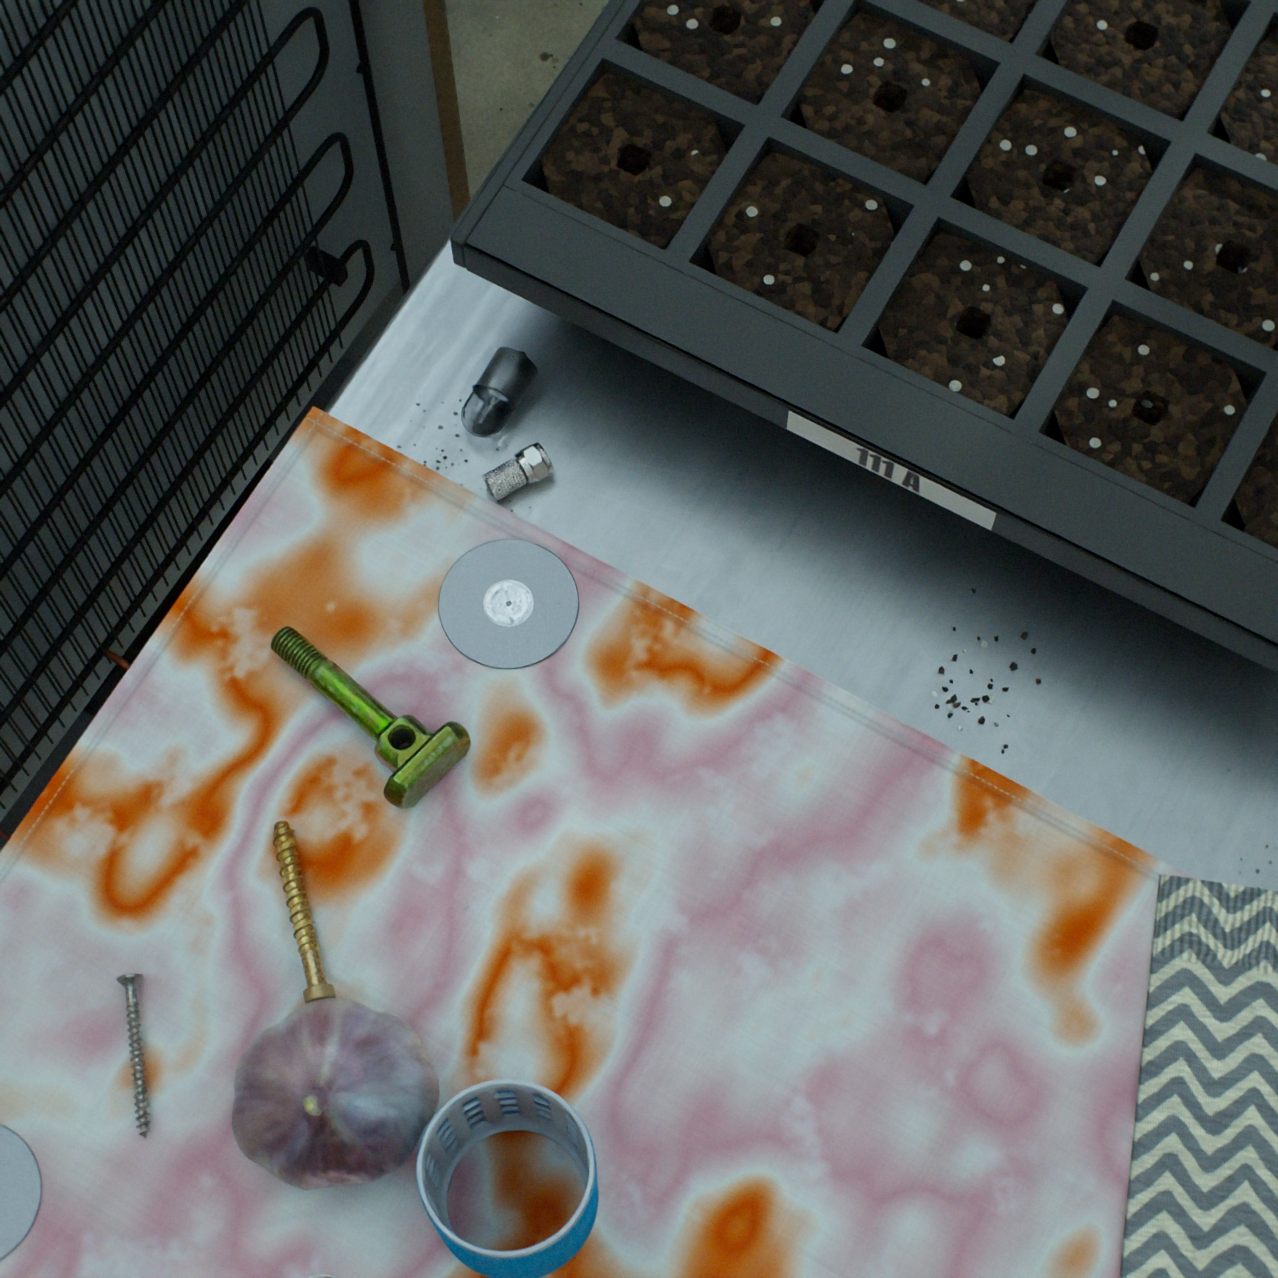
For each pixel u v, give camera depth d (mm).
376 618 814
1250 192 805
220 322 1370
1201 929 775
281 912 780
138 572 1446
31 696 1401
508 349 832
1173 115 815
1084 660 810
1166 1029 764
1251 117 815
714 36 827
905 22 825
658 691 805
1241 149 806
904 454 769
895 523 827
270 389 1482
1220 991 768
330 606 816
